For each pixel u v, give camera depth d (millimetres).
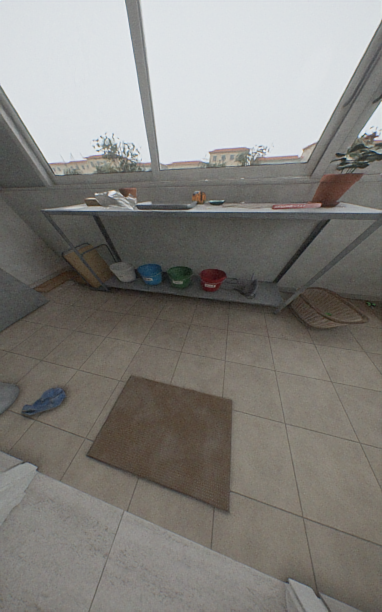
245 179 783
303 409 682
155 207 699
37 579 401
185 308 1249
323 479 522
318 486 510
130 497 502
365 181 695
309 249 1012
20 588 392
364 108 544
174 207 681
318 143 635
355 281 1152
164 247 1265
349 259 1013
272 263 1172
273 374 808
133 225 1144
